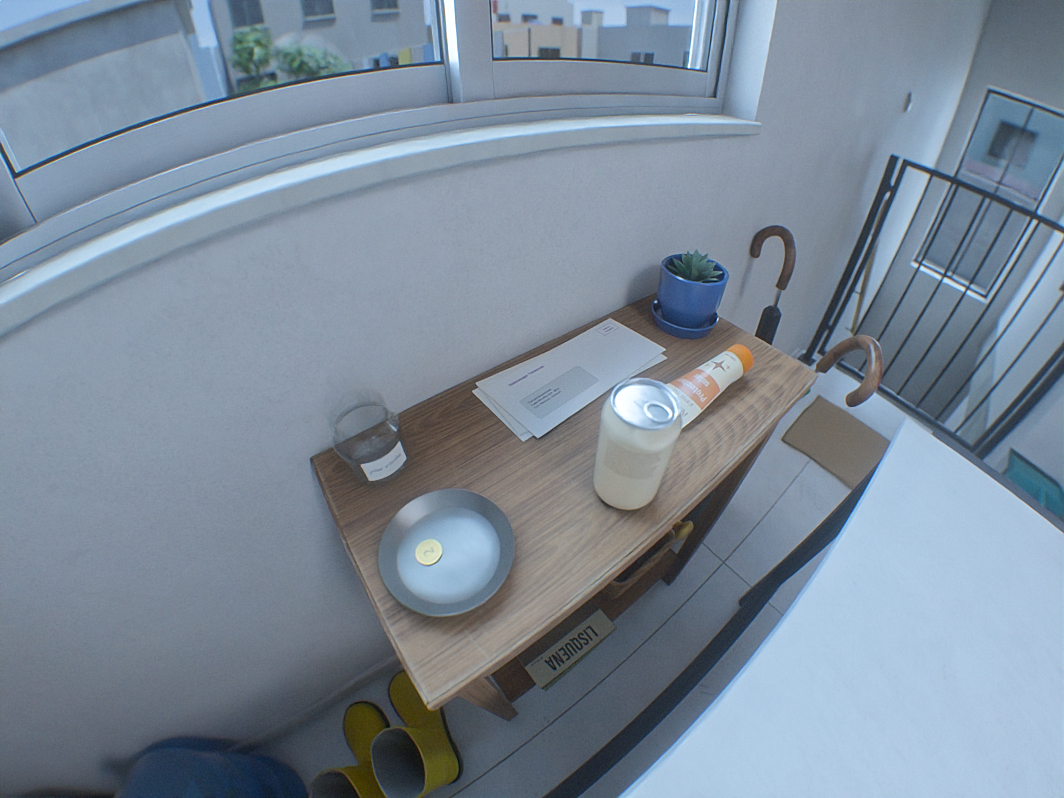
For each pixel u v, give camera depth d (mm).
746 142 594
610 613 850
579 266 526
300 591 535
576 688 872
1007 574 321
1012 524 366
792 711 270
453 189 357
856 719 255
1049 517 365
